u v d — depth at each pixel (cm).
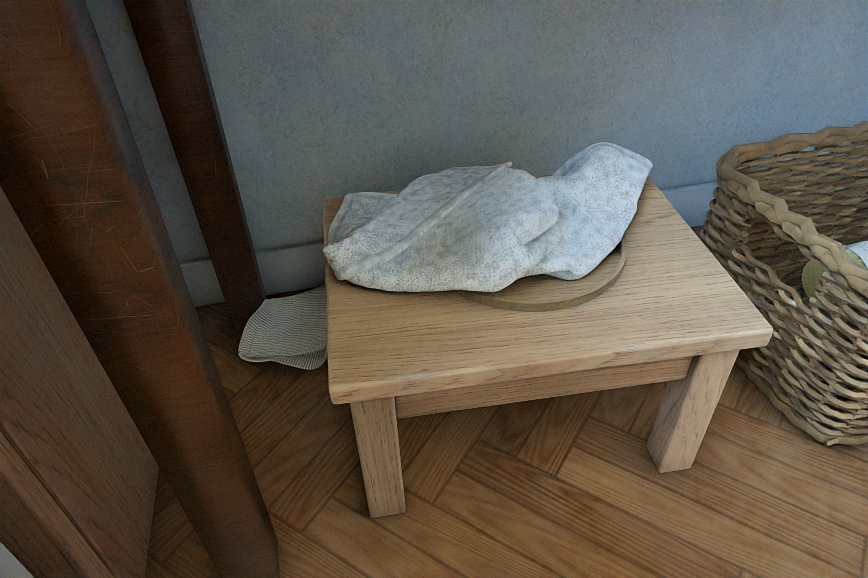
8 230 41.0
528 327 48.4
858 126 72.7
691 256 54.6
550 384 50.7
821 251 56.1
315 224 78.5
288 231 78.3
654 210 60.2
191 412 37.8
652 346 46.7
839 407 60.3
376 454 51.9
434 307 50.4
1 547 28.4
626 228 55.3
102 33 59.8
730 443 63.5
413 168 76.6
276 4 61.6
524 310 49.6
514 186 55.6
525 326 48.4
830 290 56.5
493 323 48.8
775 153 71.2
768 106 82.6
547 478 60.9
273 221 76.9
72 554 42.8
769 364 66.2
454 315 49.6
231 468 42.0
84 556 44.4
